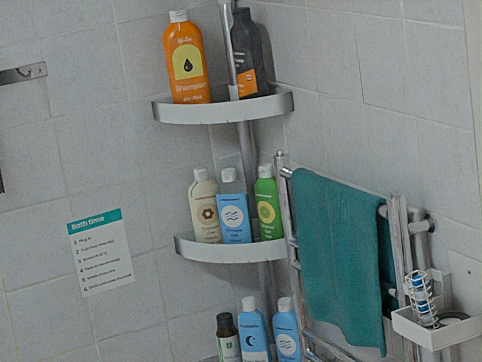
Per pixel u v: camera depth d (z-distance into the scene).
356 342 2.029
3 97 2.220
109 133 2.323
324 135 2.170
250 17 2.235
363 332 2.016
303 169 2.132
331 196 2.012
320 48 2.103
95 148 2.317
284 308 2.388
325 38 2.077
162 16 2.324
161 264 2.424
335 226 2.006
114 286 2.387
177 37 2.272
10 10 2.196
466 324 1.784
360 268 1.984
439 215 1.884
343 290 2.018
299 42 2.169
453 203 1.837
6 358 2.320
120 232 2.371
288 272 2.465
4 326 2.306
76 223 2.328
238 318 2.411
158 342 2.455
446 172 1.834
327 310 2.143
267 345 2.414
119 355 2.422
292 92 2.245
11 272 2.291
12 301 2.304
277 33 2.242
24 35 2.215
